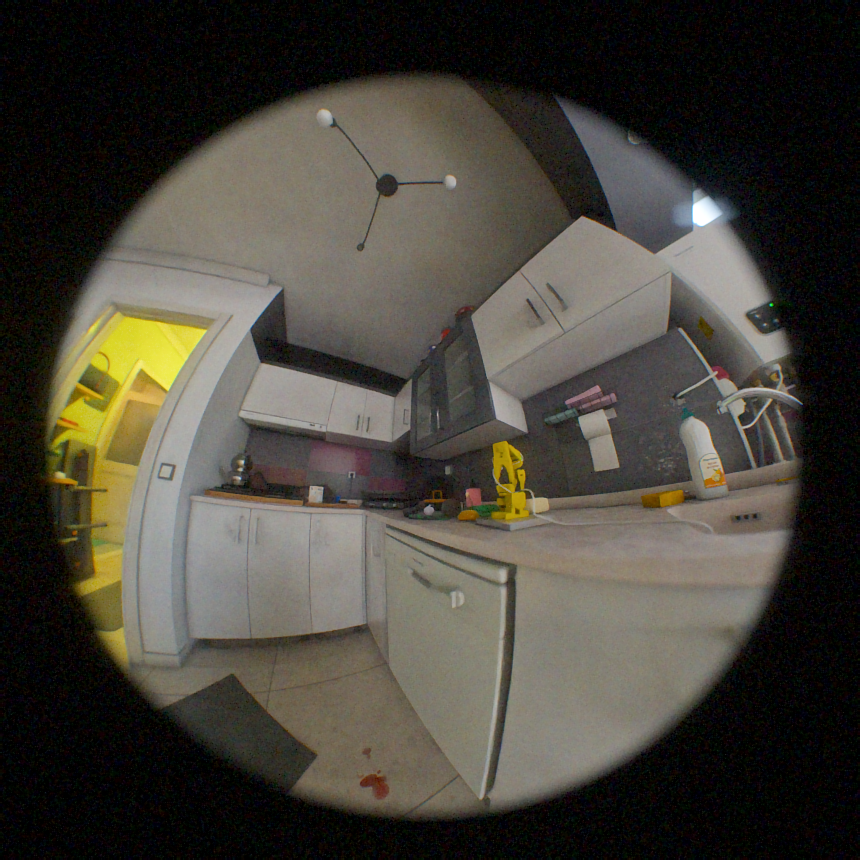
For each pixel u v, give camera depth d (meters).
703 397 0.233
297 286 0.995
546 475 0.710
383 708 0.341
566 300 0.412
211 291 0.629
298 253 0.762
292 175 0.328
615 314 0.326
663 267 0.161
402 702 0.375
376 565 0.787
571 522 0.337
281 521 0.780
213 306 0.642
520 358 0.581
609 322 0.357
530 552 0.209
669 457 0.320
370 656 0.625
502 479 0.529
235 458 0.792
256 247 0.627
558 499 0.628
